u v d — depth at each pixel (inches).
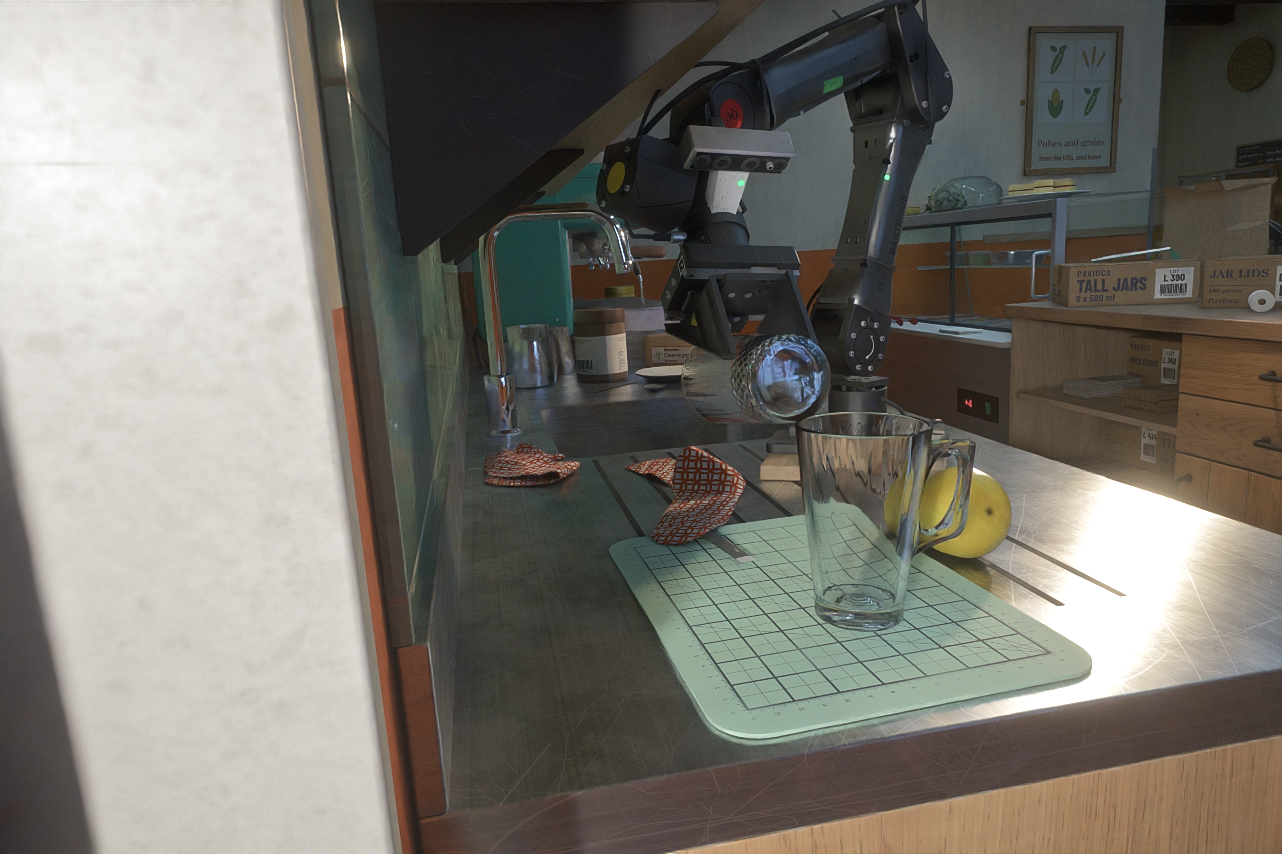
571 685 17.94
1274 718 17.07
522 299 75.34
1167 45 321.04
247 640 8.23
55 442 7.58
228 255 7.58
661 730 16.02
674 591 22.36
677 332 27.14
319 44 11.50
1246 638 18.15
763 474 32.91
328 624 8.36
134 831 8.36
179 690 8.19
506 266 74.55
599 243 81.96
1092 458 105.10
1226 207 90.00
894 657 18.06
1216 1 265.70
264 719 8.41
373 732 8.67
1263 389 68.96
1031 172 148.87
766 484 32.43
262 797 8.55
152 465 7.77
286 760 8.53
